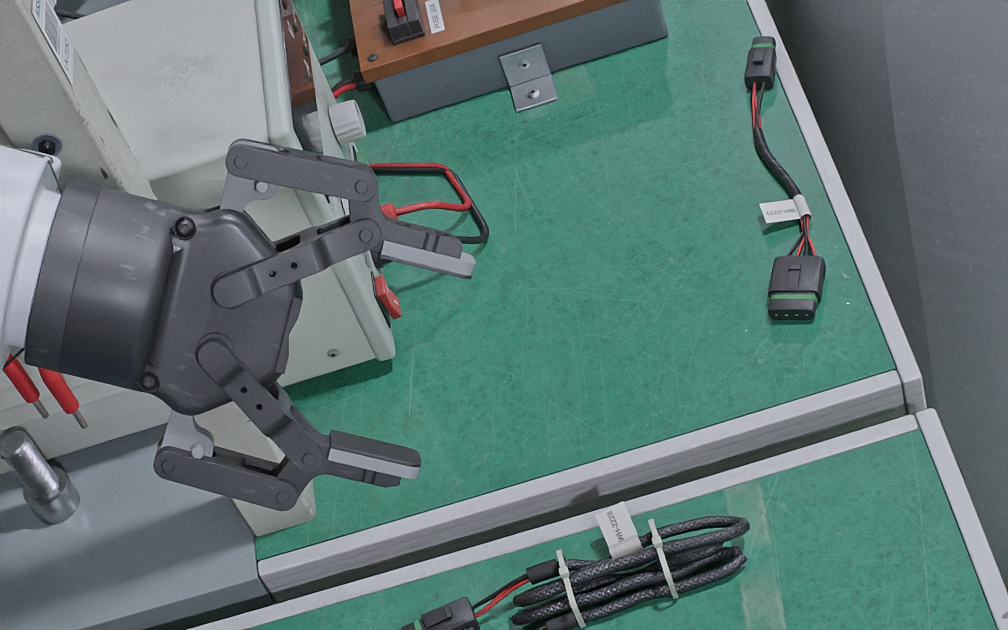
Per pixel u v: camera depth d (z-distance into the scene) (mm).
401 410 1146
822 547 1003
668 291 1149
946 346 1501
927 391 1572
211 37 1096
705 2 1312
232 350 748
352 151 1234
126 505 1158
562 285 1176
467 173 1264
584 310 1158
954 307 1454
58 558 1145
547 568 1016
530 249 1203
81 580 1129
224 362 741
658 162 1223
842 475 1029
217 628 1076
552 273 1185
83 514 1163
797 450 1048
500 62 1292
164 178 1032
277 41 1074
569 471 1082
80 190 730
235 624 1075
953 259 1410
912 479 1015
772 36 1271
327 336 1139
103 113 908
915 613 961
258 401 748
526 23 1265
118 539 1142
